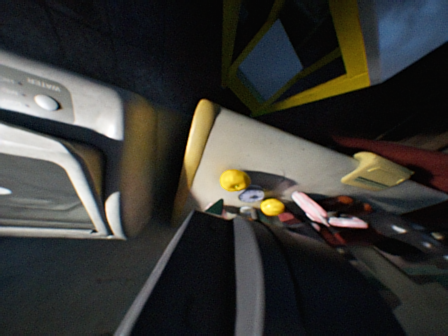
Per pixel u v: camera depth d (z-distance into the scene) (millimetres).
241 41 603
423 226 322
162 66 655
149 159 219
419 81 692
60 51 593
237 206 339
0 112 123
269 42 431
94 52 602
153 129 192
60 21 527
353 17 131
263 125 174
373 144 680
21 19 517
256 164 218
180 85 722
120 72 663
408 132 1072
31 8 499
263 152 198
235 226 55
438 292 666
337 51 384
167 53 619
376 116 941
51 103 122
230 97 785
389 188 314
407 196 356
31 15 511
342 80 199
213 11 530
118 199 196
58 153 128
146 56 623
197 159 200
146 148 194
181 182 243
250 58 459
